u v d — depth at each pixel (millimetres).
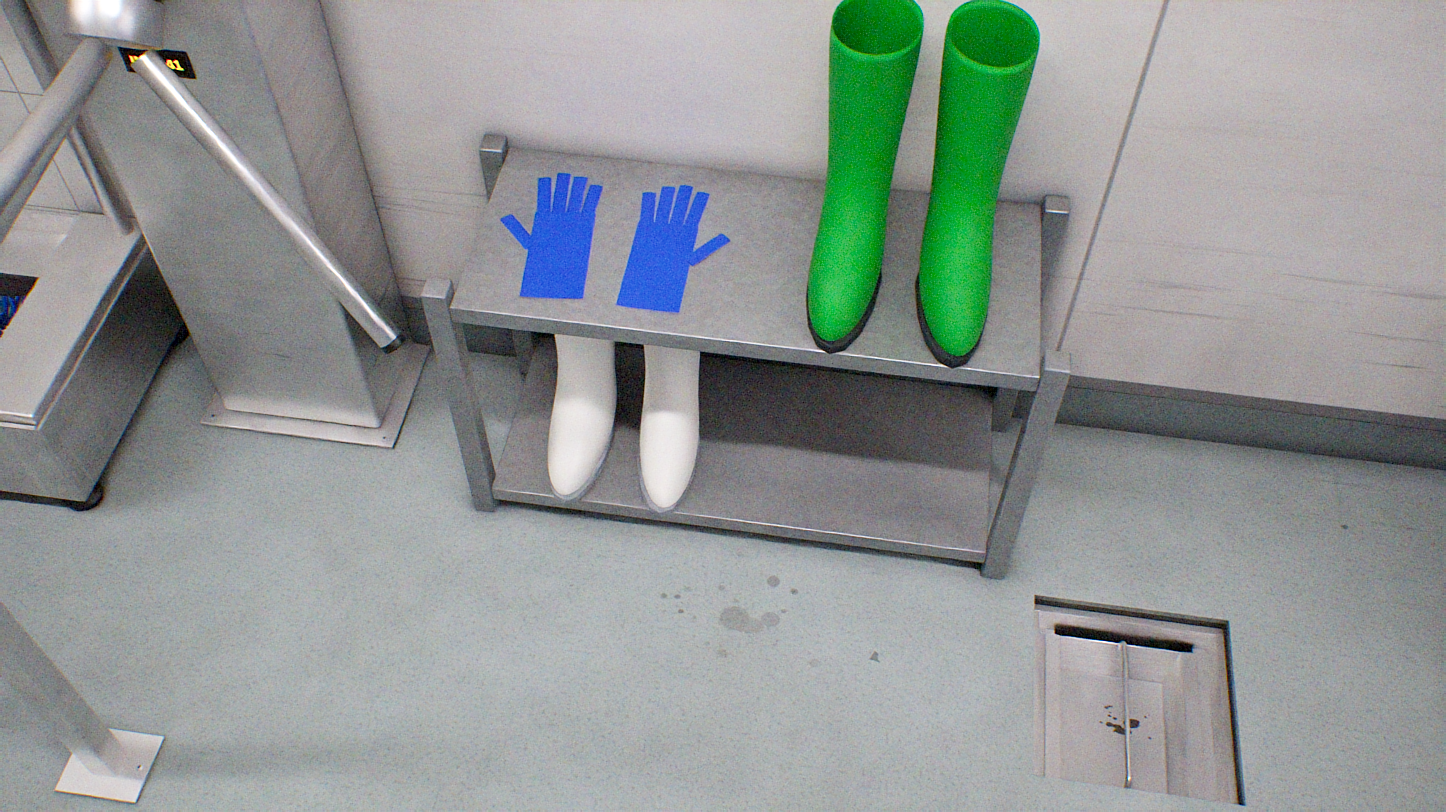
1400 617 2083
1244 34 1666
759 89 1845
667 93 1874
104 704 1971
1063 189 1904
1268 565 2139
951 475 2156
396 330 1777
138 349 2230
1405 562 2145
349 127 1984
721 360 2301
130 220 2228
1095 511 2200
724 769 1919
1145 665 2171
